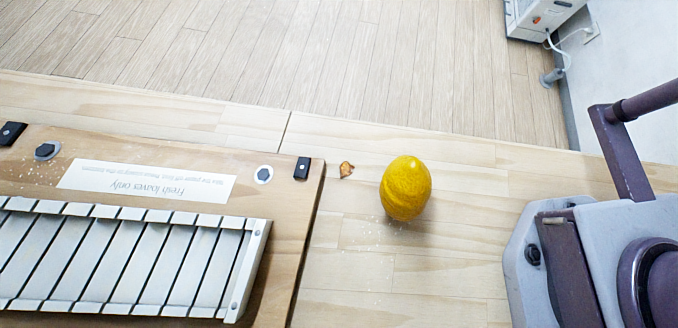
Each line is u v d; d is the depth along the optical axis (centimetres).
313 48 149.5
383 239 46.8
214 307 35.7
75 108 46.4
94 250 36.0
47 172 40.3
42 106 45.6
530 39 178.5
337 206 47.6
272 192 44.9
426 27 172.0
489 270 47.9
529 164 58.4
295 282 40.5
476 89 158.6
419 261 46.4
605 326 34.9
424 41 166.8
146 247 37.1
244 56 139.5
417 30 169.5
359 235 46.4
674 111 107.1
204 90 128.1
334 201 47.9
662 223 40.8
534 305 43.1
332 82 142.7
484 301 45.7
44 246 35.2
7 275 33.4
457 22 179.2
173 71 129.2
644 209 41.3
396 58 157.2
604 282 35.6
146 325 35.4
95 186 40.7
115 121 46.7
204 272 37.5
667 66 113.0
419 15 175.3
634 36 129.9
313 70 143.6
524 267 45.3
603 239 38.0
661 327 31.2
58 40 125.2
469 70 163.7
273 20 152.3
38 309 32.6
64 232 36.2
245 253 38.9
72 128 43.5
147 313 34.0
